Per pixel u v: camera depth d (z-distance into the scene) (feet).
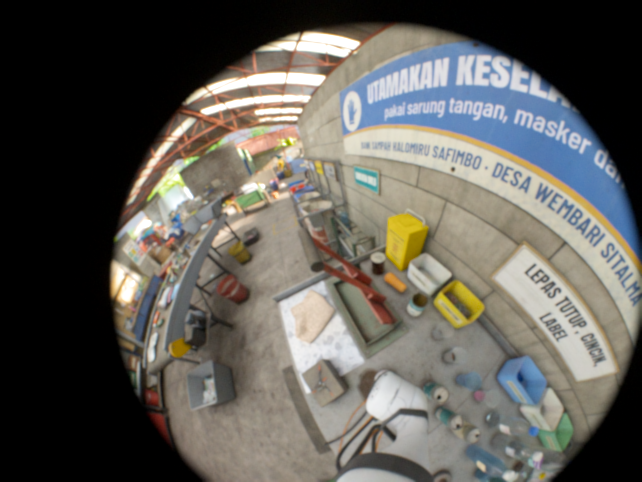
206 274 6.033
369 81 0.987
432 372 1.524
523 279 1.093
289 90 5.808
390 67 0.636
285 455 1.919
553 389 0.855
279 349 3.899
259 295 5.154
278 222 9.035
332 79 1.315
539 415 0.697
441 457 0.866
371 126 1.684
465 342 1.727
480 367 1.498
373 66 0.721
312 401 1.306
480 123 0.661
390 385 0.663
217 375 2.475
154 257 5.615
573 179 0.325
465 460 0.780
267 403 2.823
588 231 0.379
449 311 1.789
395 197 2.366
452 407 1.241
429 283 1.932
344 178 3.773
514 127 0.468
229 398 2.415
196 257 3.176
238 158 12.761
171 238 8.297
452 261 1.980
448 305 1.754
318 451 2.170
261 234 8.184
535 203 0.709
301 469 1.719
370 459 0.231
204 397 2.124
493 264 1.399
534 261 0.924
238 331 4.122
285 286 5.445
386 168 2.116
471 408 1.197
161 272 3.758
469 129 0.780
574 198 0.390
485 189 1.065
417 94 0.815
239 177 15.140
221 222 5.397
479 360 1.556
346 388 1.335
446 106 0.745
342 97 1.589
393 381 0.694
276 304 4.917
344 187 4.125
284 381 3.313
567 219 0.515
